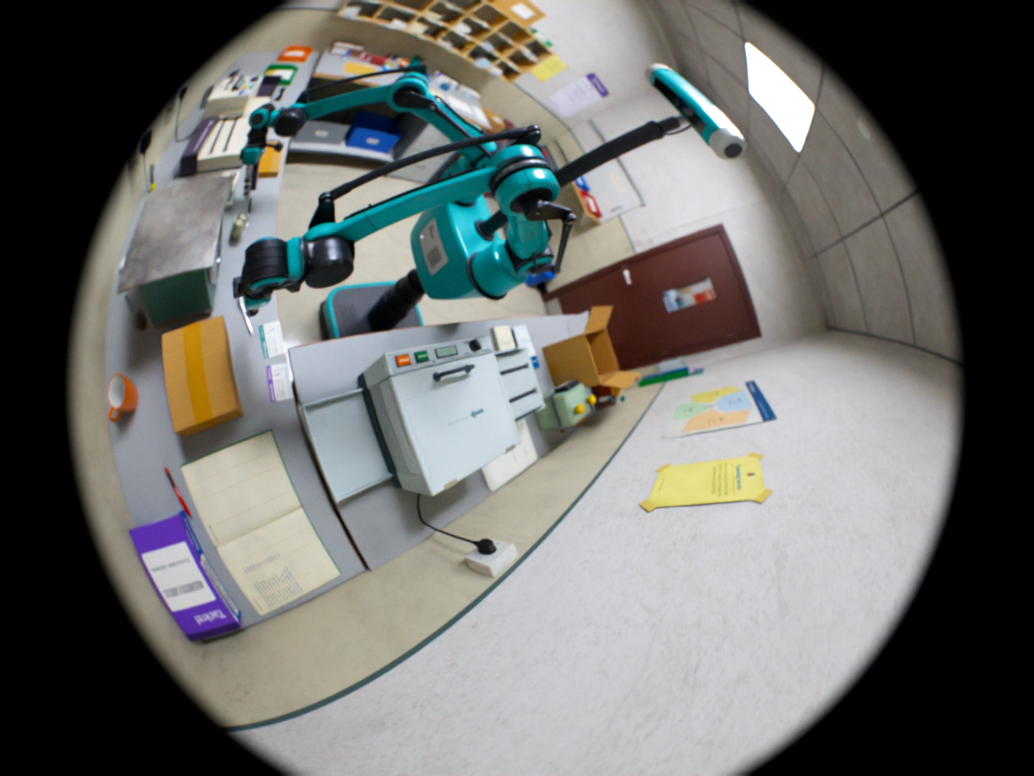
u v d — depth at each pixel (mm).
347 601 467
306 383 596
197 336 315
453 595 473
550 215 387
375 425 681
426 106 402
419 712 182
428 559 636
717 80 786
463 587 496
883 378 359
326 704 153
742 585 251
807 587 160
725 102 985
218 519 339
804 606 137
